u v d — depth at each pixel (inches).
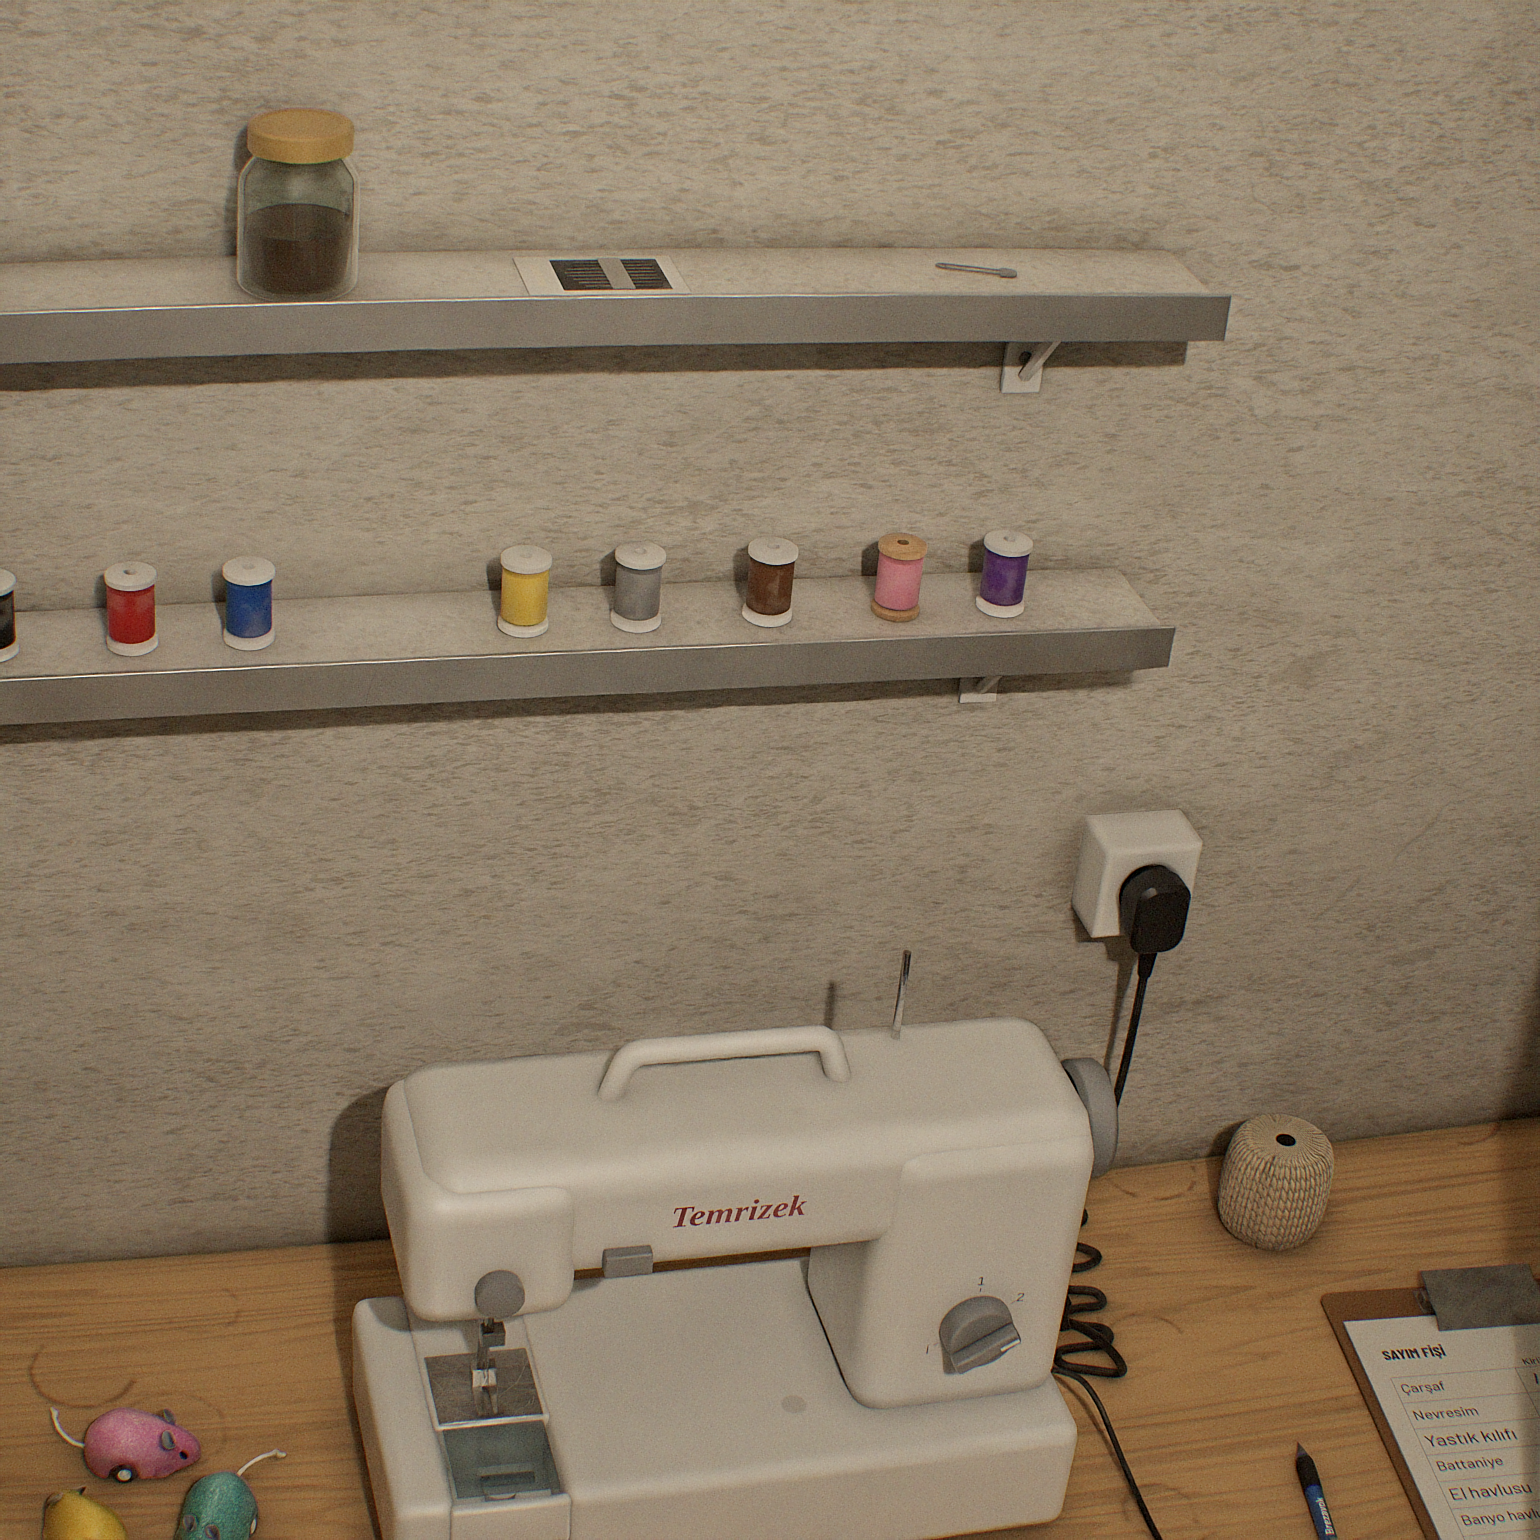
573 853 64.38
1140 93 58.23
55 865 60.84
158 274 53.39
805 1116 56.78
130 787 60.35
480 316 52.96
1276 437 63.65
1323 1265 71.06
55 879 61.02
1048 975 70.13
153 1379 63.18
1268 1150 70.56
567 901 65.03
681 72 55.32
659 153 56.11
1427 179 61.15
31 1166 64.85
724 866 65.71
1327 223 61.07
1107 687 66.01
